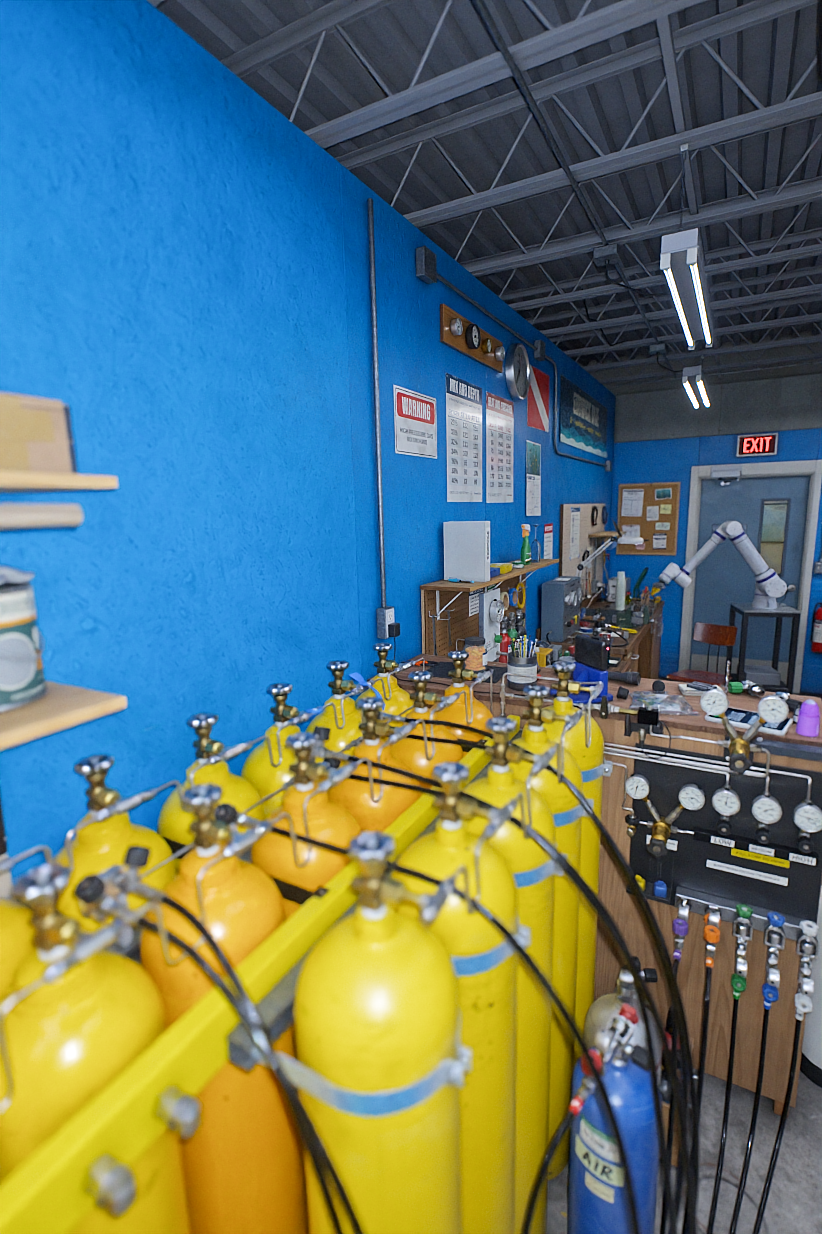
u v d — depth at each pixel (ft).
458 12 5.720
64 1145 2.089
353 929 2.740
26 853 2.978
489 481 10.237
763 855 5.395
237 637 5.264
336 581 6.516
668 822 5.657
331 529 6.371
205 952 2.935
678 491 19.011
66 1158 2.050
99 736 4.163
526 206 9.354
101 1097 2.258
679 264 6.612
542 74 6.569
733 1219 4.914
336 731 5.564
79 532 3.935
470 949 3.142
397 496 7.548
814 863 5.122
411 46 6.075
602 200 9.324
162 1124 2.404
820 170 8.620
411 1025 2.450
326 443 6.191
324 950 2.699
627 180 8.752
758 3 5.529
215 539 4.964
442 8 5.602
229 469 5.046
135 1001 2.559
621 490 19.855
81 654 4.005
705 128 5.935
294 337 5.647
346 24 5.543
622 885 6.116
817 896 5.241
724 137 5.960
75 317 3.813
